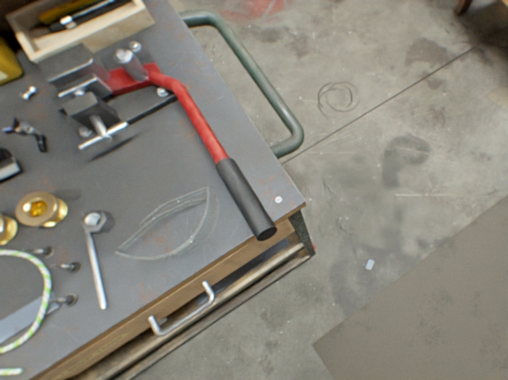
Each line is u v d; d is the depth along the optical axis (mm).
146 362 968
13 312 353
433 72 1462
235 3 1542
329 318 1174
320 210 1279
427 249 1244
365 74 1448
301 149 1347
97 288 354
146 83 410
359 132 1371
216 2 1542
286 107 473
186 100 370
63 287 360
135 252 371
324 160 1335
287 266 1048
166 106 421
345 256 1233
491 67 1466
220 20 510
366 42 1494
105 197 387
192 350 1140
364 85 1433
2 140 405
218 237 376
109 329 353
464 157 1347
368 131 1373
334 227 1262
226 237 377
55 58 375
